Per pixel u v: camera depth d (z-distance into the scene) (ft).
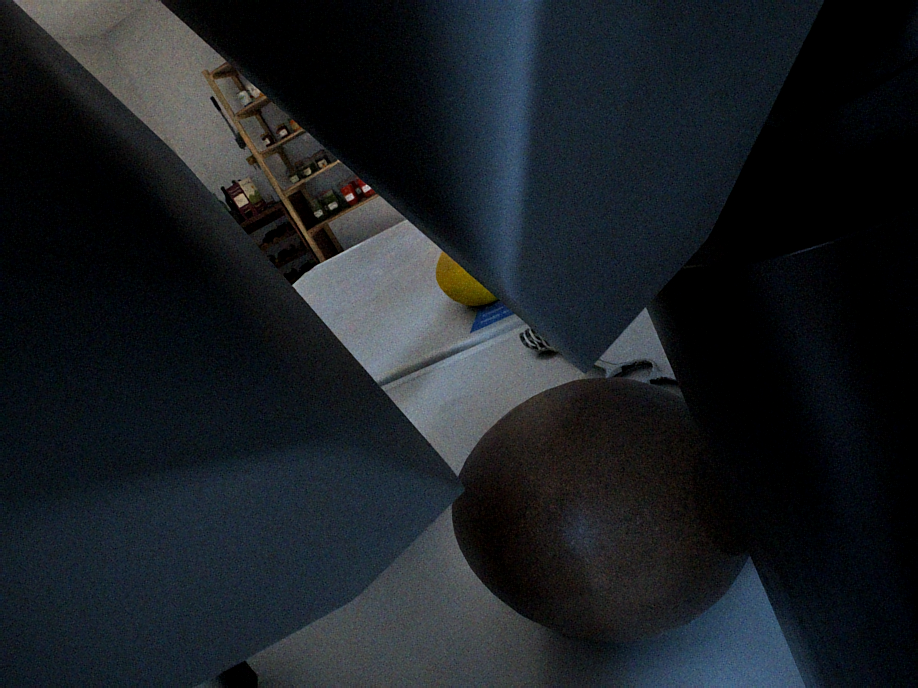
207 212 0.198
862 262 0.221
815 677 0.352
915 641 0.281
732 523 0.450
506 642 0.606
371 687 0.640
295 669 0.719
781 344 0.246
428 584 0.734
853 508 0.265
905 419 0.239
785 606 0.338
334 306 2.322
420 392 1.236
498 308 1.432
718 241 0.257
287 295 0.195
